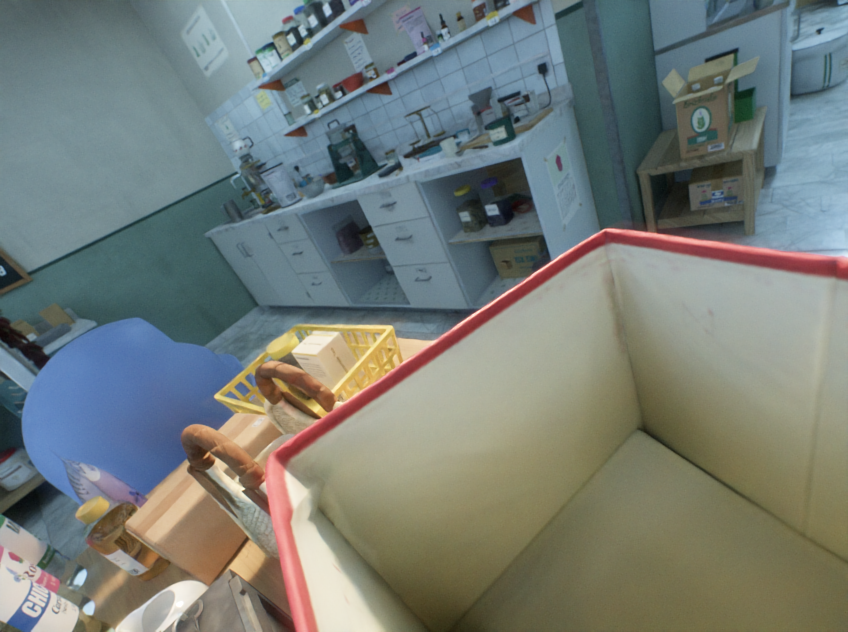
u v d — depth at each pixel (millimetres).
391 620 248
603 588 325
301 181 3089
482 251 2365
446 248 2137
